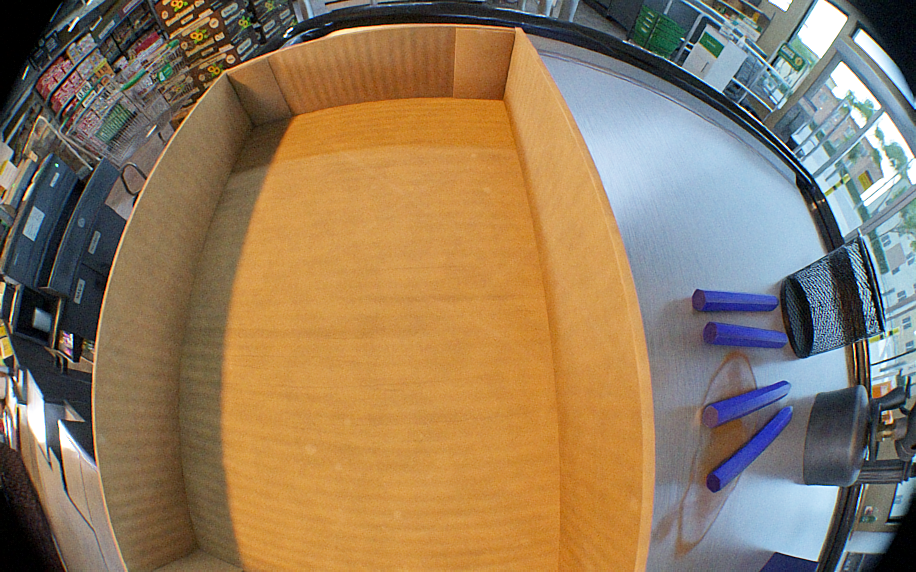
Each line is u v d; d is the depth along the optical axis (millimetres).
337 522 86
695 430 107
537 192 123
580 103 181
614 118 179
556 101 88
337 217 130
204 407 95
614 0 2189
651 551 85
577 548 72
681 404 112
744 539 77
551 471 98
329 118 156
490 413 106
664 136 181
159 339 86
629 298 63
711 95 198
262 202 132
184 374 99
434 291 120
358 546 83
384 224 130
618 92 197
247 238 125
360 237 127
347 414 102
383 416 103
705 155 182
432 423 103
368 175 139
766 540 71
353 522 87
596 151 162
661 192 155
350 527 86
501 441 102
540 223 123
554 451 101
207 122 104
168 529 54
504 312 119
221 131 120
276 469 91
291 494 88
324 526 85
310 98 148
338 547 82
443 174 141
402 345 112
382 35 114
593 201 75
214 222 127
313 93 145
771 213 173
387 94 158
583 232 83
